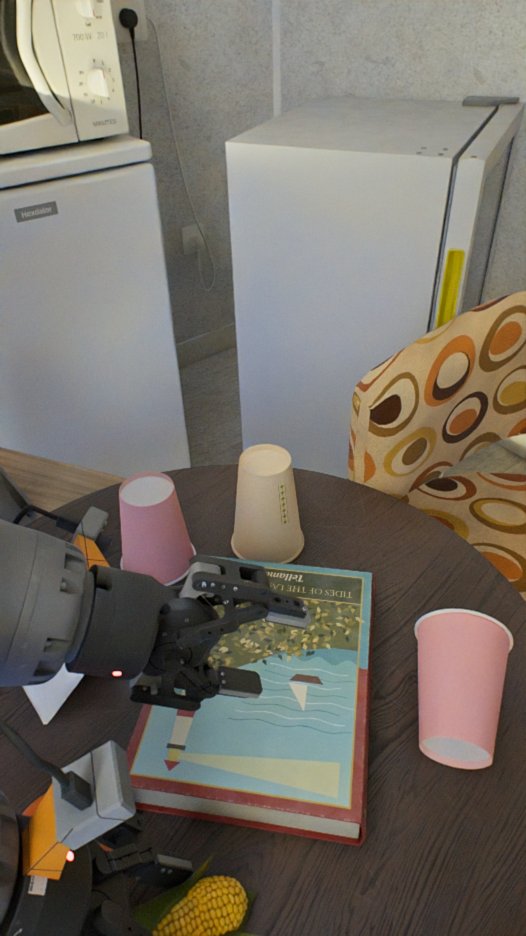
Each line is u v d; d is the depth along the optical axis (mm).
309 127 1231
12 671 401
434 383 833
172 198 1947
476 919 484
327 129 1213
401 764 573
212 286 2155
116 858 411
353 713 569
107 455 1490
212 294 2208
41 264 1187
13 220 1121
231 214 1231
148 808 547
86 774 333
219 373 2221
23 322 1217
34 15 1037
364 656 614
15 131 1092
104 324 1324
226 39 1827
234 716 569
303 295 1267
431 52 1558
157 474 728
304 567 705
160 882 460
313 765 534
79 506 856
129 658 435
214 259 2145
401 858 516
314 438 1465
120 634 430
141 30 1645
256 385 1444
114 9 1586
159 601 449
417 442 873
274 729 559
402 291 1180
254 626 645
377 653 664
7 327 1202
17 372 1256
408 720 606
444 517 1002
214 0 1758
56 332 1267
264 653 620
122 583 446
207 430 1952
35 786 567
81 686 643
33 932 329
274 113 2030
